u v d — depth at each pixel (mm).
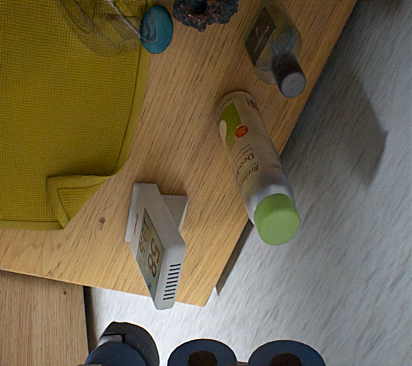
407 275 578
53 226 749
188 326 955
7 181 710
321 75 755
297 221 599
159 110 703
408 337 565
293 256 743
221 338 860
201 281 848
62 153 706
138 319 1137
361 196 654
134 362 235
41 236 759
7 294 1311
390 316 589
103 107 687
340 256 667
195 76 691
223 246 824
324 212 705
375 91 662
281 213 590
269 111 732
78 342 1303
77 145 704
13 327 1262
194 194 772
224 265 843
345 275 655
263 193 604
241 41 680
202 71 689
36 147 696
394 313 585
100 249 787
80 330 1326
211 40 673
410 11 635
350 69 707
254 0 659
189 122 719
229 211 796
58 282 1389
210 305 904
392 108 634
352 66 704
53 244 769
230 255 877
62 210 723
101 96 680
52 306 1338
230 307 853
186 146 734
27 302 1318
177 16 631
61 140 697
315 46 701
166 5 643
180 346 213
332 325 660
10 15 616
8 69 644
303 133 768
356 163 670
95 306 1367
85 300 1438
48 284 1374
